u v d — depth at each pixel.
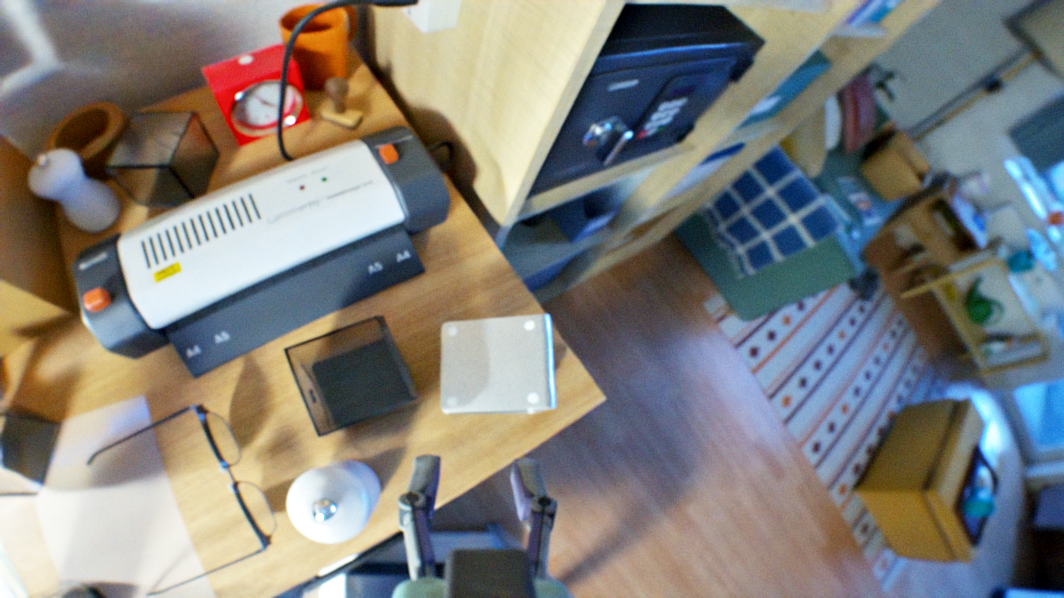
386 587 0.748
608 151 0.461
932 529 1.083
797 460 1.409
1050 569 1.424
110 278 0.258
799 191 1.048
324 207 0.332
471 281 0.420
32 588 0.187
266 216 0.316
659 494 1.231
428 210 0.381
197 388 0.311
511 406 0.308
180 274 0.280
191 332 0.307
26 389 0.252
